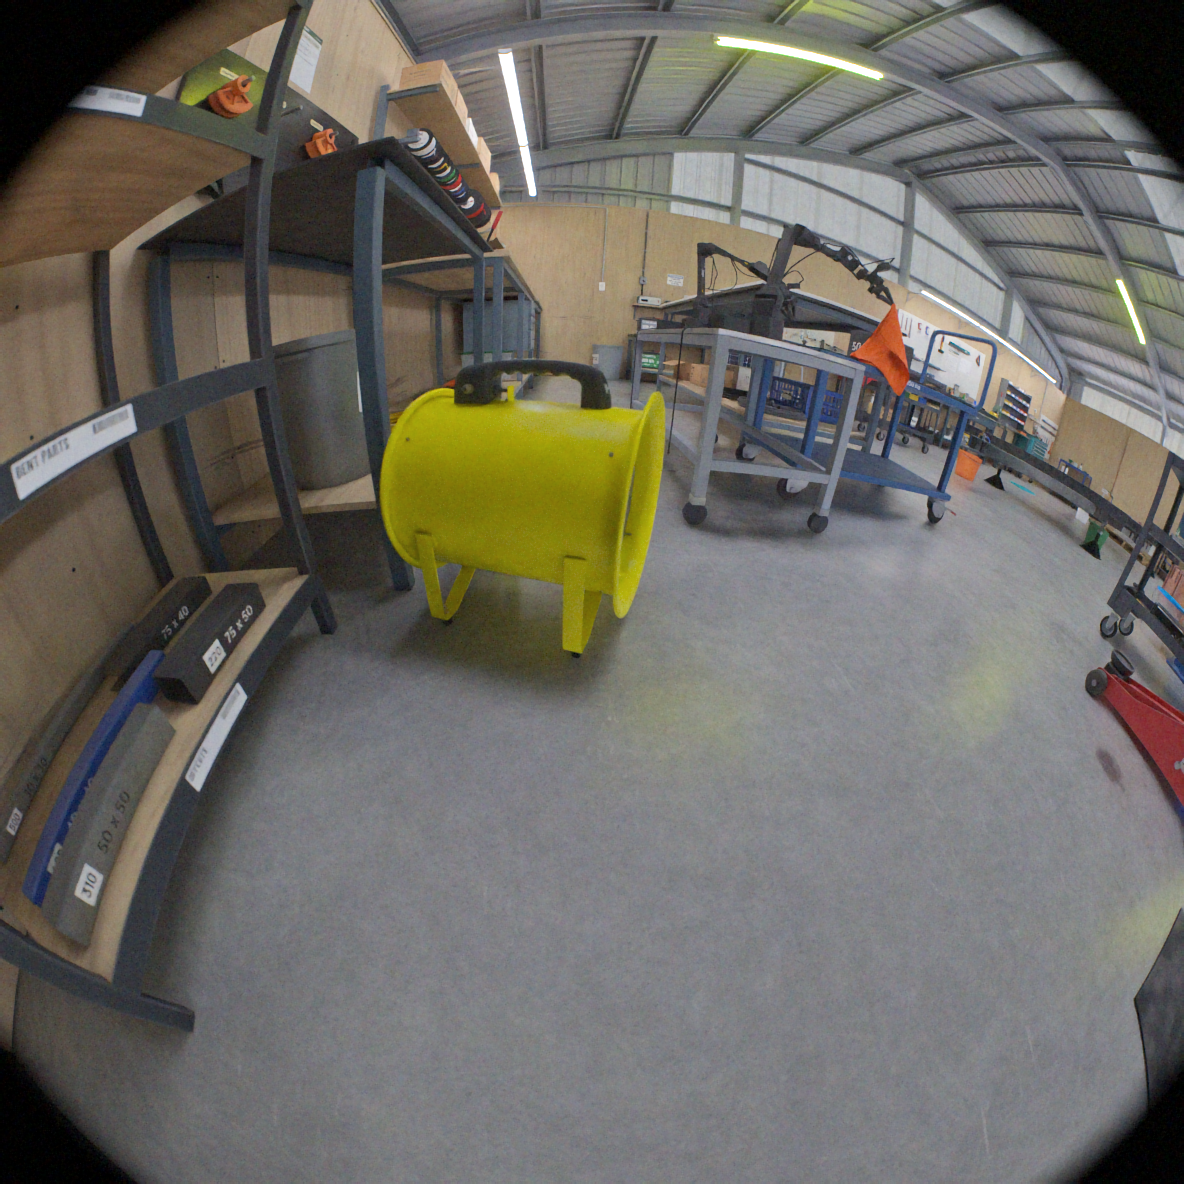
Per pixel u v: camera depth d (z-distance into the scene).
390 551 0.801
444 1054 0.249
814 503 1.508
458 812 0.484
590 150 3.076
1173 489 2.318
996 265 3.373
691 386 2.744
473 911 0.385
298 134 0.456
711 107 2.112
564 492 0.553
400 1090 0.205
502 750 0.568
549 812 0.497
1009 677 0.729
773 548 1.133
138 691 0.346
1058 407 4.782
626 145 3.036
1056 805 0.434
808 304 1.473
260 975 0.259
